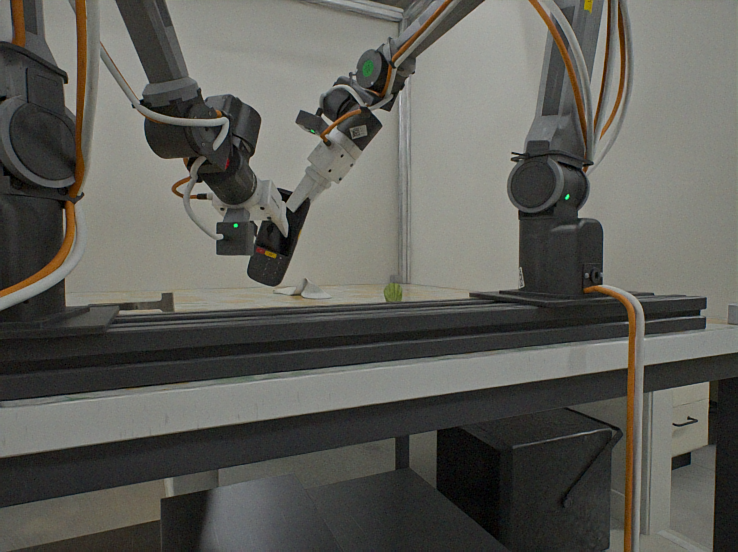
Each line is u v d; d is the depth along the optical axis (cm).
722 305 68.7
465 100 124.3
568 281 49.5
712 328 58.8
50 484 30.5
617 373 51.9
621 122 58.2
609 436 143.9
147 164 123.0
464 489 148.0
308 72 139.6
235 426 35.2
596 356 49.0
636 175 80.5
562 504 136.6
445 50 132.3
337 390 37.3
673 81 74.5
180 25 125.0
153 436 32.9
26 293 28.7
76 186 34.3
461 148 126.3
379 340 40.8
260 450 36.0
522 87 105.0
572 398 49.2
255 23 132.8
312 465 206.6
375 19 147.7
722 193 68.4
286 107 137.3
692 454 217.6
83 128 32.0
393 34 150.4
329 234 144.3
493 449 133.9
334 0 138.9
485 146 117.1
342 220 145.8
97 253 119.2
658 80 76.7
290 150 138.3
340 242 145.8
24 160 30.4
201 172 54.2
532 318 46.8
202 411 33.2
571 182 51.5
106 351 31.7
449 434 155.7
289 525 97.9
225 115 52.7
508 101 109.2
